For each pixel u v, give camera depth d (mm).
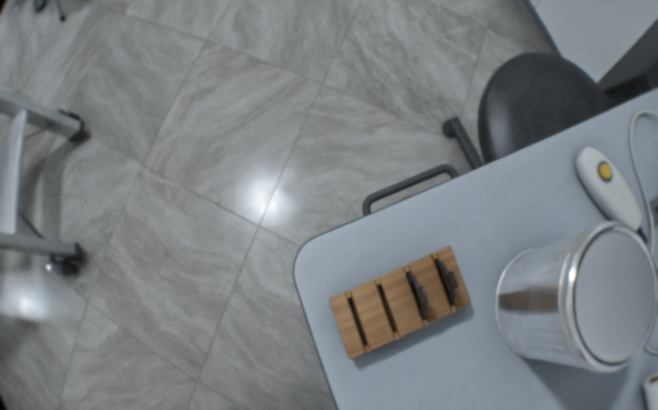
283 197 1142
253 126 1192
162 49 1263
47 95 1238
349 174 1157
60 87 1243
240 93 1218
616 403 325
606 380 332
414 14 1288
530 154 388
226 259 1101
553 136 393
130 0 1327
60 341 1031
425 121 1195
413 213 374
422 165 1163
